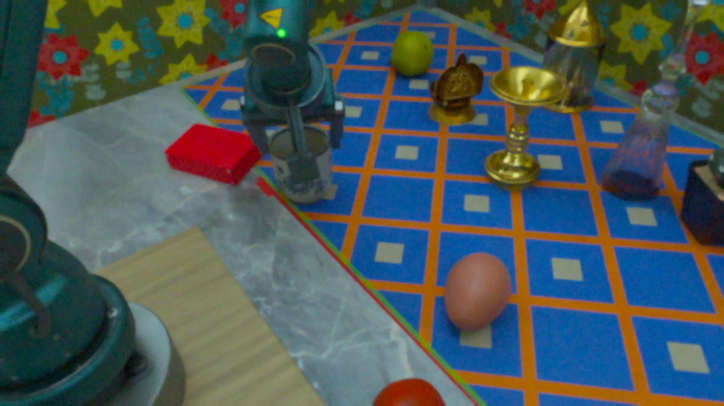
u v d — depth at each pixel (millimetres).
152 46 829
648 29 751
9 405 333
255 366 461
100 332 372
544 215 615
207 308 509
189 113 806
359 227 608
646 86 788
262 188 667
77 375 347
